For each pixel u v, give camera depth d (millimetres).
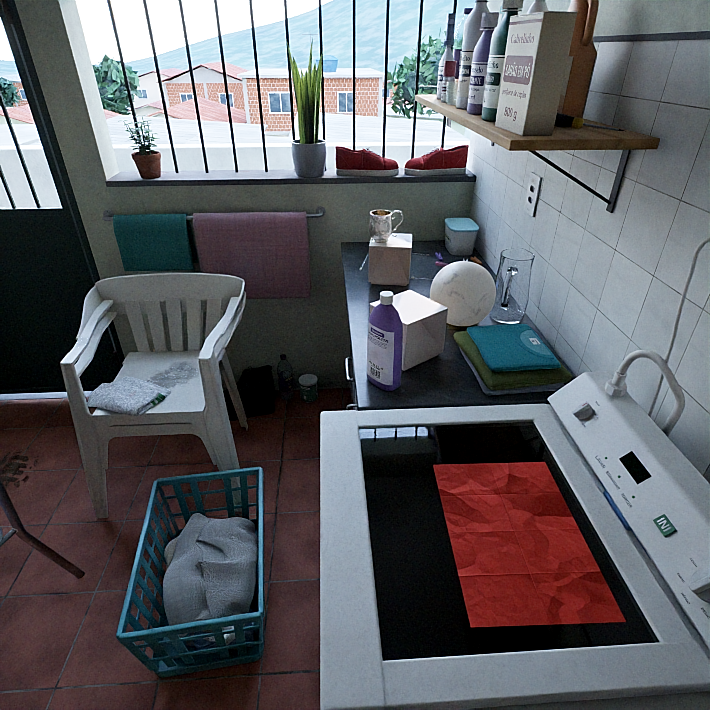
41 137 1913
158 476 2118
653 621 640
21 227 2109
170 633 1268
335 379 2638
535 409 1015
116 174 2099
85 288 2279
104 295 2016
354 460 886
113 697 1396
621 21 1048
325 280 2319
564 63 897
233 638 1405
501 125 1047
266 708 1373
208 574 1488
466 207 2170
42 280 2245
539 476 862
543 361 1219
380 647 611
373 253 1728
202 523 1662
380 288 1756
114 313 2042
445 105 1484
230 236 2063
